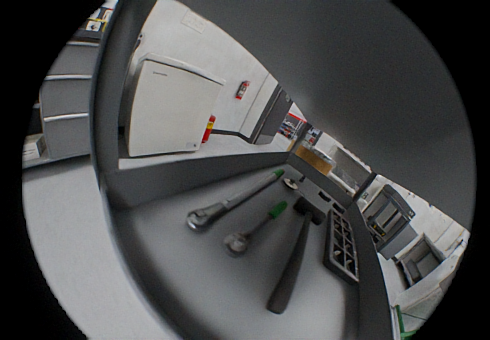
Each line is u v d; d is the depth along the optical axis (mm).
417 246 920
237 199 300
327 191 751
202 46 986
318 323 119
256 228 258
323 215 371
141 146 821
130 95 673
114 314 133
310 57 101
